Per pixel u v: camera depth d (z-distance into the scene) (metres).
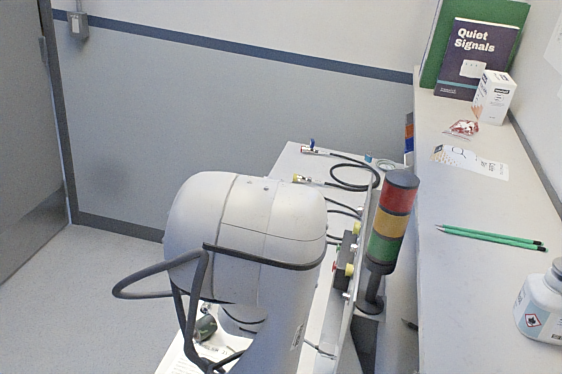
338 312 1.241
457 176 1.019
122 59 2.244
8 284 2.351
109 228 2.781
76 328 2.168
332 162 2.024
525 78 1.338
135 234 2.759
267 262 0.292
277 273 0.295
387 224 0.789
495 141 1.219
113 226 2.766
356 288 0.906
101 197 2.684
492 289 0.707
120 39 2.197
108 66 2.278
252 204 0.303
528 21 1.431
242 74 2.145
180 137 2.379
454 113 1.372
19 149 2.256
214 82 2.194
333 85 2.075
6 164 2.190
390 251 0.815
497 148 1.180
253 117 2.235
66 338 2.116
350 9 1.911
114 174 2.585
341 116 2.135
